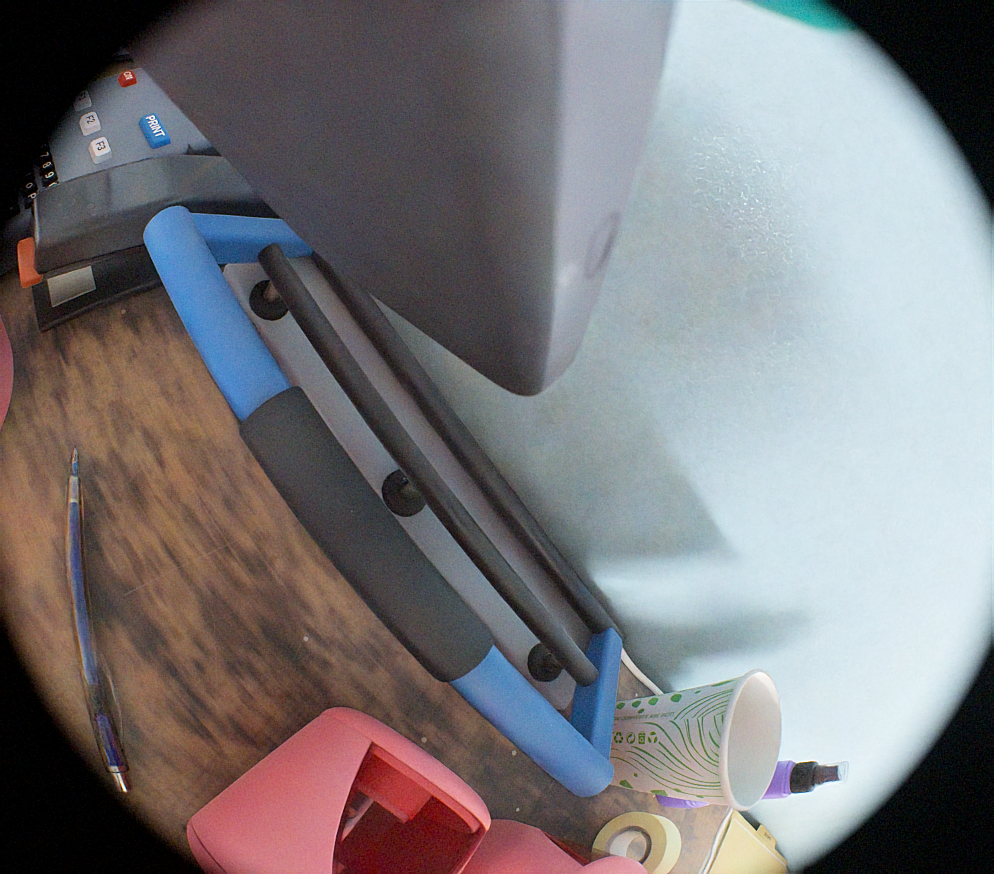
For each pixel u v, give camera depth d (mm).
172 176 148
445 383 299
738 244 172
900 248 129
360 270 74
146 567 146
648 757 190
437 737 195
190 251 127
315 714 166
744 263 174
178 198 149
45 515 120
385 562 134
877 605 195
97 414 151
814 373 176
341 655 186
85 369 151
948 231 111
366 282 82
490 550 192
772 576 230
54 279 141
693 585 264
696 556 254
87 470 141
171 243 124
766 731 200
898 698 203
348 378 183
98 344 159
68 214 111
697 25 130
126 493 151
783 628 239
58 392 139
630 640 317
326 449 136
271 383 133
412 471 187
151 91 168
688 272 190
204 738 131
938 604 169
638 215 190
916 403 150
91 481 141
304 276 215
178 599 150
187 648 144
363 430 207
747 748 201
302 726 160
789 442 196
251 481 192
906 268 131
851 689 225
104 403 154
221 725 138
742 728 211
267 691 158
